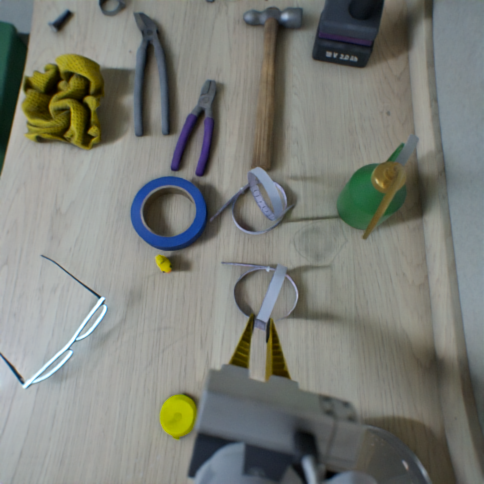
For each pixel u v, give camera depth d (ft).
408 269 1.706
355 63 1.967
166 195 1.815
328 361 1.598
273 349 1.211
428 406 1.549
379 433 1.445
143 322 1.648
